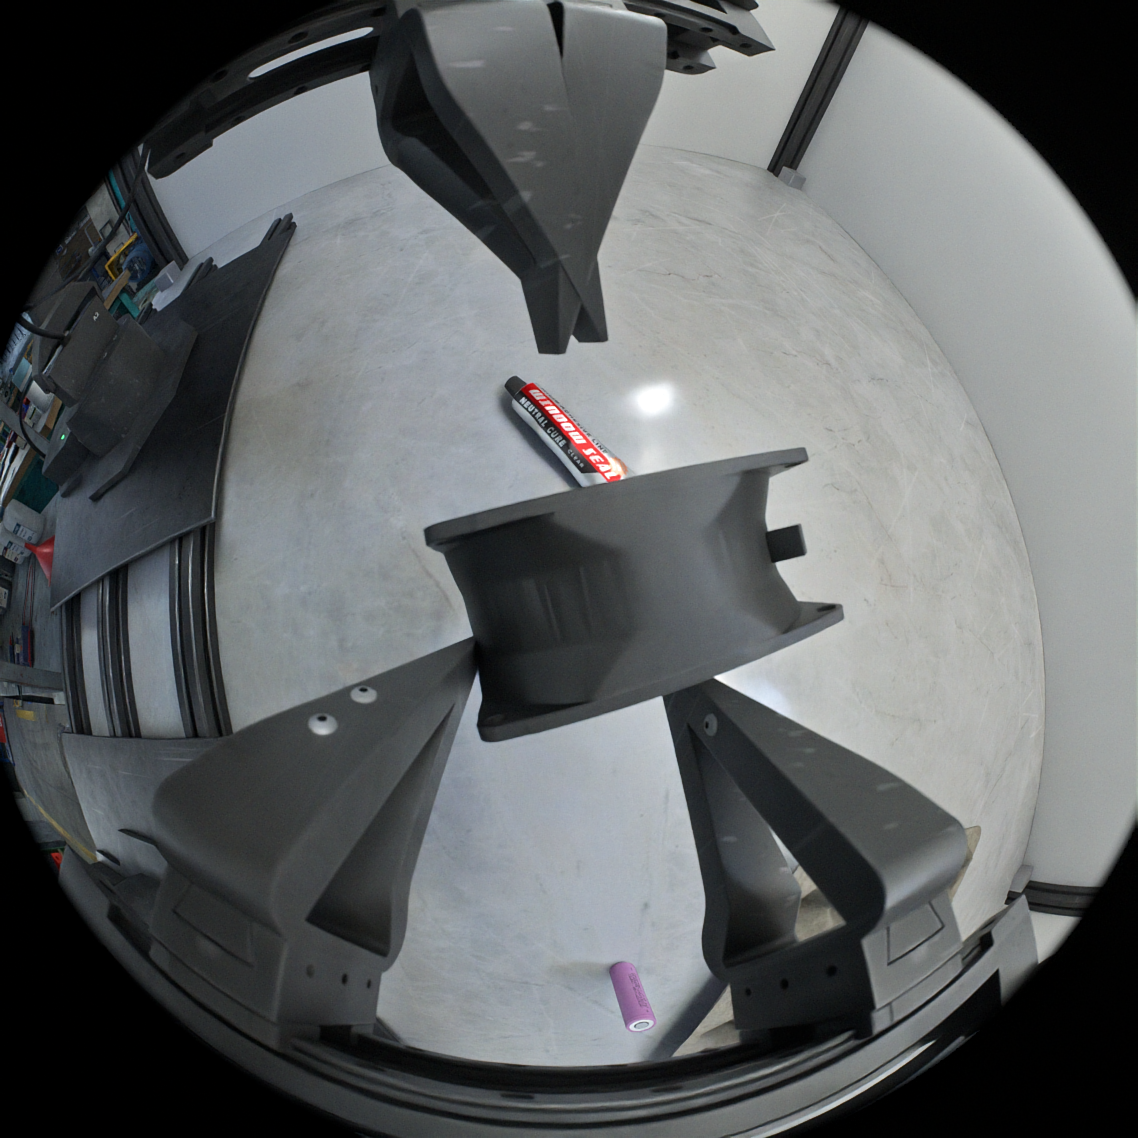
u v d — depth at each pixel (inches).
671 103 13.12
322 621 8.52
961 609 10.59
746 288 12.85
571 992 6.59
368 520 9.22
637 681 2.65
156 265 32.21
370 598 8.80
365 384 10.12
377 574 8.95
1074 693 8.01
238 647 8.02
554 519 2.63
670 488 2.75
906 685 9.65
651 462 10.33
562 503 2.63
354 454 9.59
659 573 2.71
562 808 8.13
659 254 12.79
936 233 10.41
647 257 12.64
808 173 16.47
